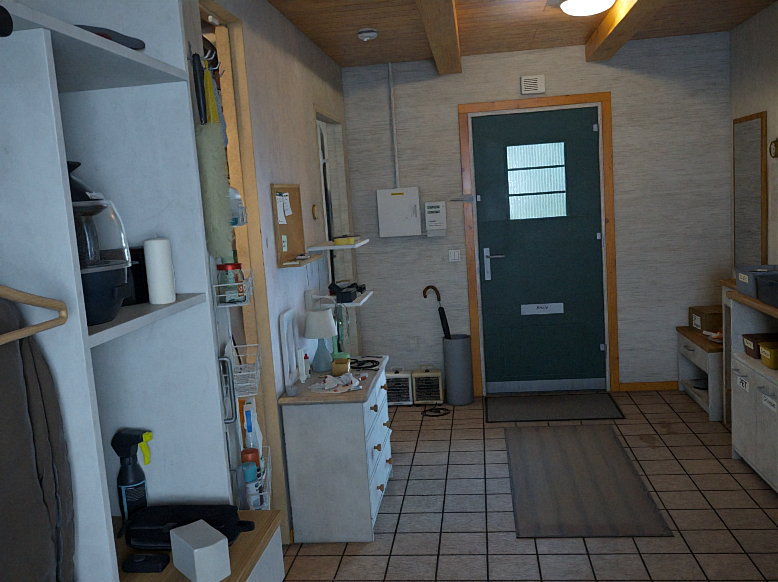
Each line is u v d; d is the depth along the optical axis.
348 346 5.287
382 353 5.437
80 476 1.045
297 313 3.597
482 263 5.258
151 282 1.342
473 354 5.340
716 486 3.542
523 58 5.024
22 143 0.986
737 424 3.763
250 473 2.033
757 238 4.481
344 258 5.189
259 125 3.127
